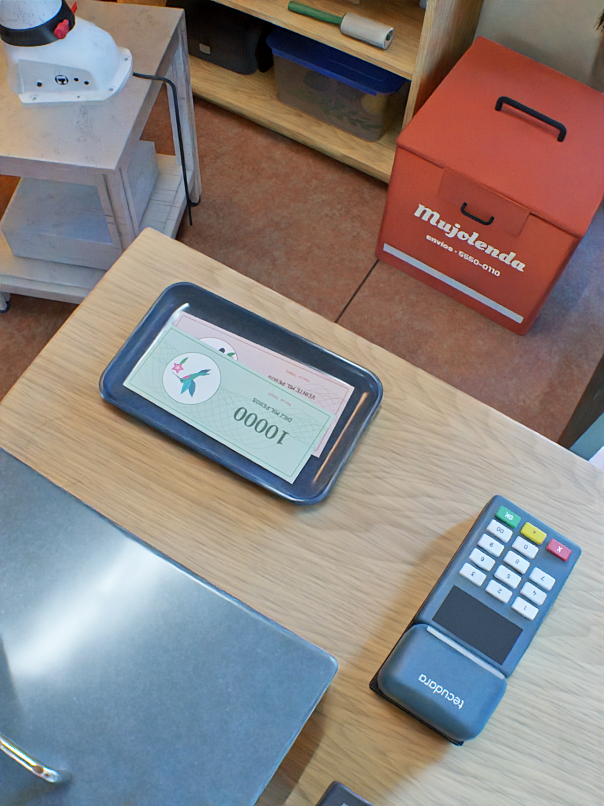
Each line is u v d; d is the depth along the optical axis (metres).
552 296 1.795
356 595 0.560
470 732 0.478
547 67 1.565
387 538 0.578
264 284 1.782
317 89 1.898
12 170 1.243
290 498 0.574
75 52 1.196
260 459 0.594
